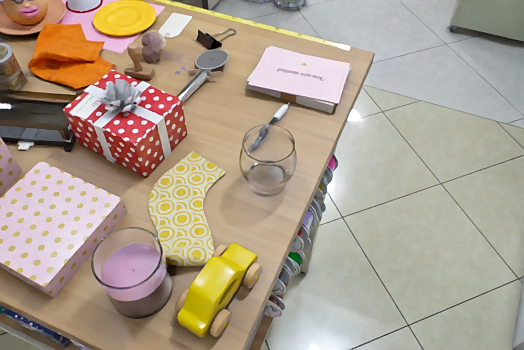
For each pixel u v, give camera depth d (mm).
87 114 664
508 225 1706
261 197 673
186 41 911
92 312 561
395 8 2620
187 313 524
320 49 898
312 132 756
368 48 2380
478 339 1439
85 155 721
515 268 1595
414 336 1445
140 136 638
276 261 607
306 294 1528
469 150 1939
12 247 579
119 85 665
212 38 908
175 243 616
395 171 1864
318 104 781
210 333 530
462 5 2320
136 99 665
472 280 1565
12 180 686
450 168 1876
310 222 929
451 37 2448
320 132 757
